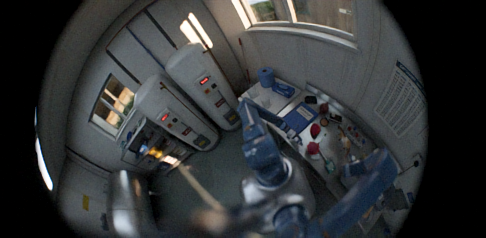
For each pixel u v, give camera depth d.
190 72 1.142
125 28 0.655
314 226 0.167
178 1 0.798
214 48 1.617
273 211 0.372
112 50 0.729
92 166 1.272
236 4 0.757
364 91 0.390
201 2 0.957
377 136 0.375
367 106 0.416
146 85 1.022
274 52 1.023
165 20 0.936
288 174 0.429
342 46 0.344
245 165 1.817
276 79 1.306
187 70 1.111
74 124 0.659
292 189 0.401
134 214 1.105
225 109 1.735
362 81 0.368
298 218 0.259
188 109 1.441
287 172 0.438
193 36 1.324
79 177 0.765
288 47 0.806
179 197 1.999
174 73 1.118
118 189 1.233
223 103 1.648
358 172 0.228
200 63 1.137
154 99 1.102
